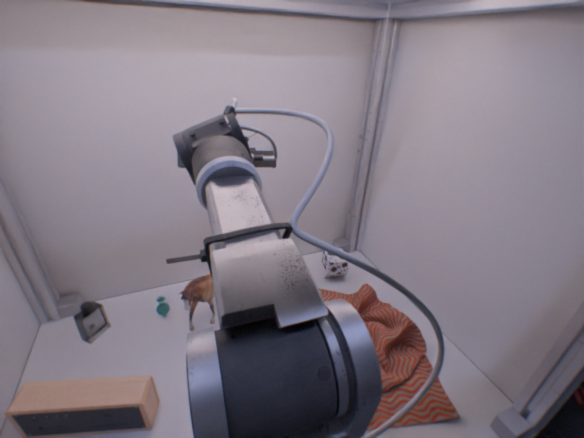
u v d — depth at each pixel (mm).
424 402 558
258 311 159
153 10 537
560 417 760
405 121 712
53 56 516
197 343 149
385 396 573
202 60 601
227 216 217
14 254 602
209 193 244
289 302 161
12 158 560
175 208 723
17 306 610
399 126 732
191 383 133
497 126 520
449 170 622
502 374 583
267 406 138
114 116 590
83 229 666
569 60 417
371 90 755
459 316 656
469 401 571
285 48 648
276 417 140
